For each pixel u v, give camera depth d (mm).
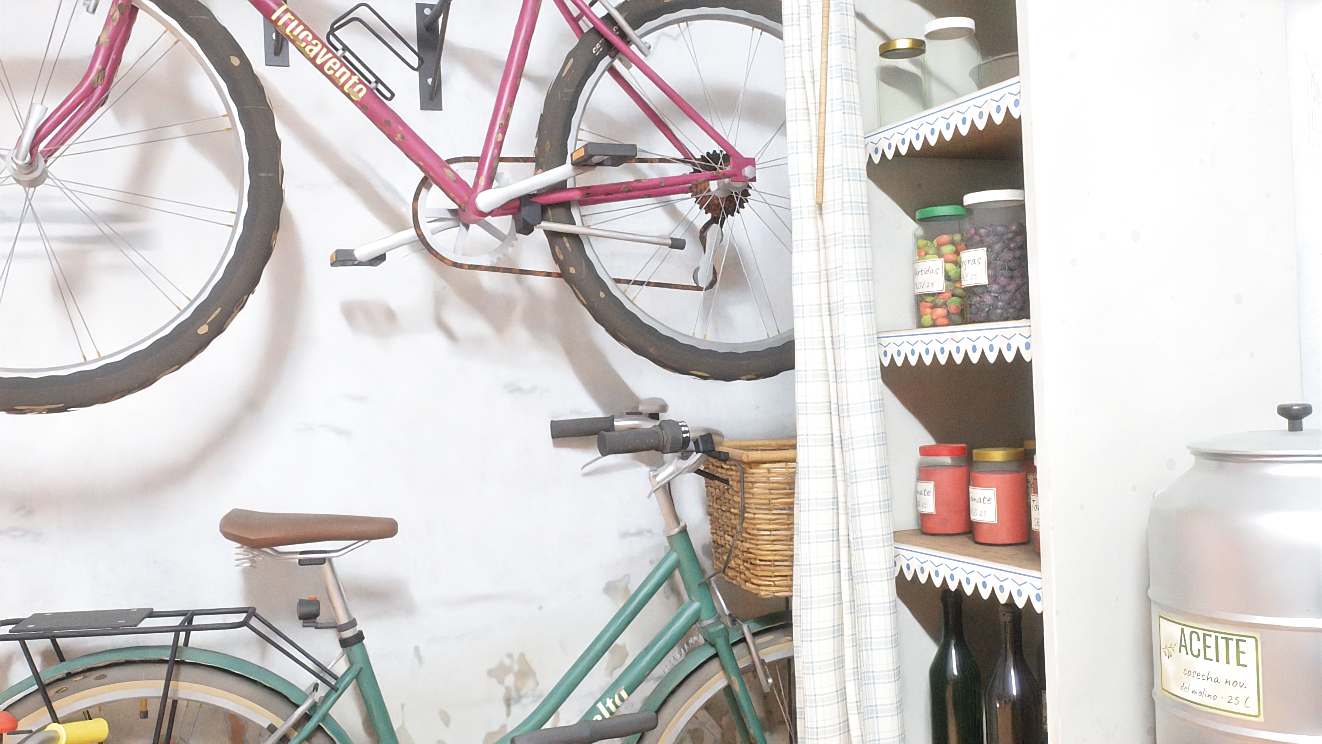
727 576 2025
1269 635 1145
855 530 1621
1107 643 1383
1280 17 1500
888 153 1645
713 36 2369
